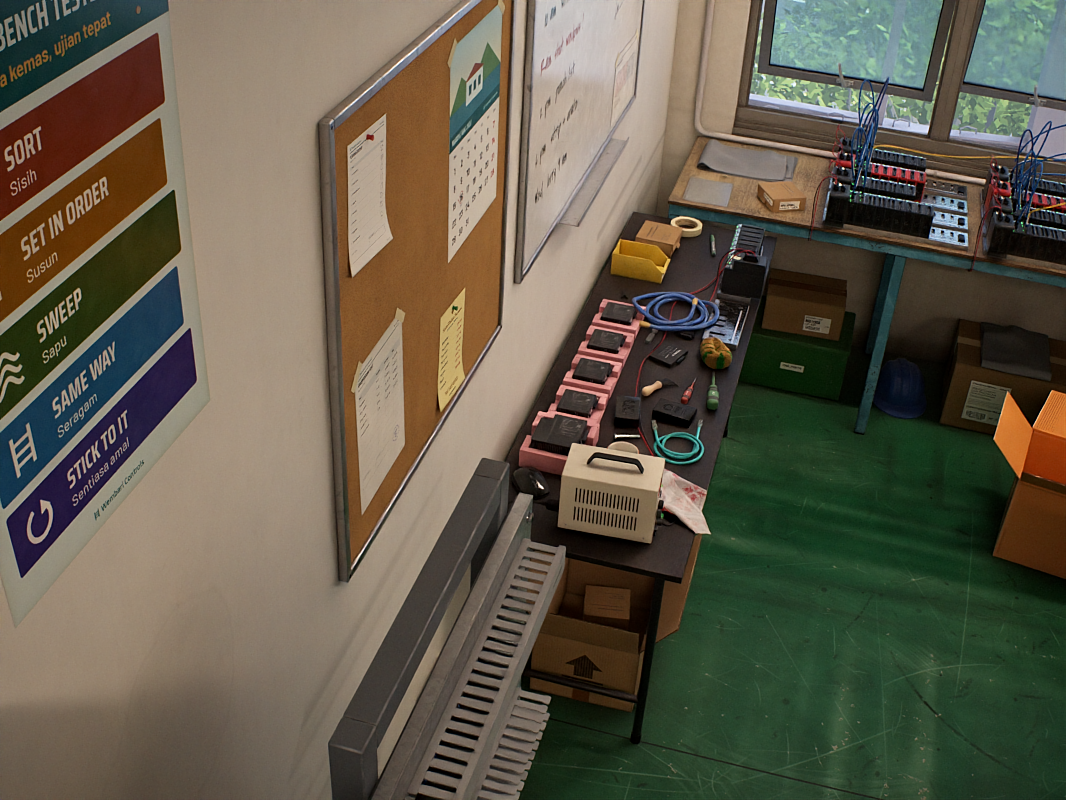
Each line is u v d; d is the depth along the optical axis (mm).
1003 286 4854
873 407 4818
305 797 2221
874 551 4119
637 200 4570
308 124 1674
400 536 2488
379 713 1319
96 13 1149
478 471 1669
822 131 4770
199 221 1436
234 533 1707
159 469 1461
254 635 1846
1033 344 4711
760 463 4487
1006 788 3323
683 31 4682
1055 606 3932
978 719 3527
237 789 1893
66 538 1287
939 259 4206
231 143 1472
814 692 3593
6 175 1071
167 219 1362
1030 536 4021
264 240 1617
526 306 3164
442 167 2238
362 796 1315
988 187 4435
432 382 2450
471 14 2217
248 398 1667
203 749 1739
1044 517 3963
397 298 2145
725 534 4157
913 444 4629
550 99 2921
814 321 4744
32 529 1221
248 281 1595
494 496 1636
